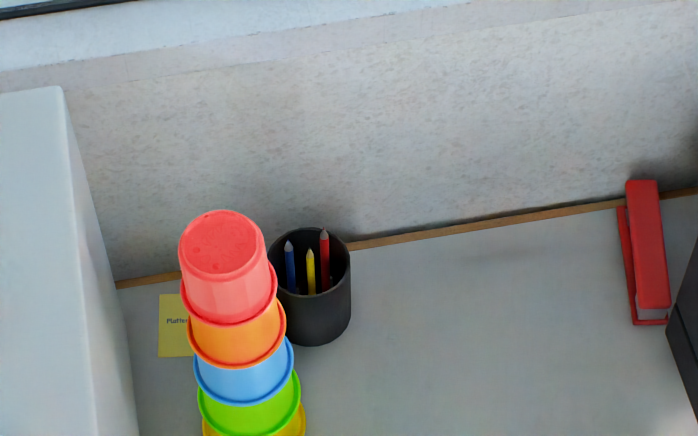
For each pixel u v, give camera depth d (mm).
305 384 1459
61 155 1127
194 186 1439
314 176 1464
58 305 1049
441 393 1452
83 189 1218
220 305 1162
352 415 1439
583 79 1416
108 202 1434
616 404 1443
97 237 1289
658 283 1473
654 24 1366
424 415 1438
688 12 1361
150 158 1389
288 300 1414
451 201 1549
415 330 1494
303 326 1448
